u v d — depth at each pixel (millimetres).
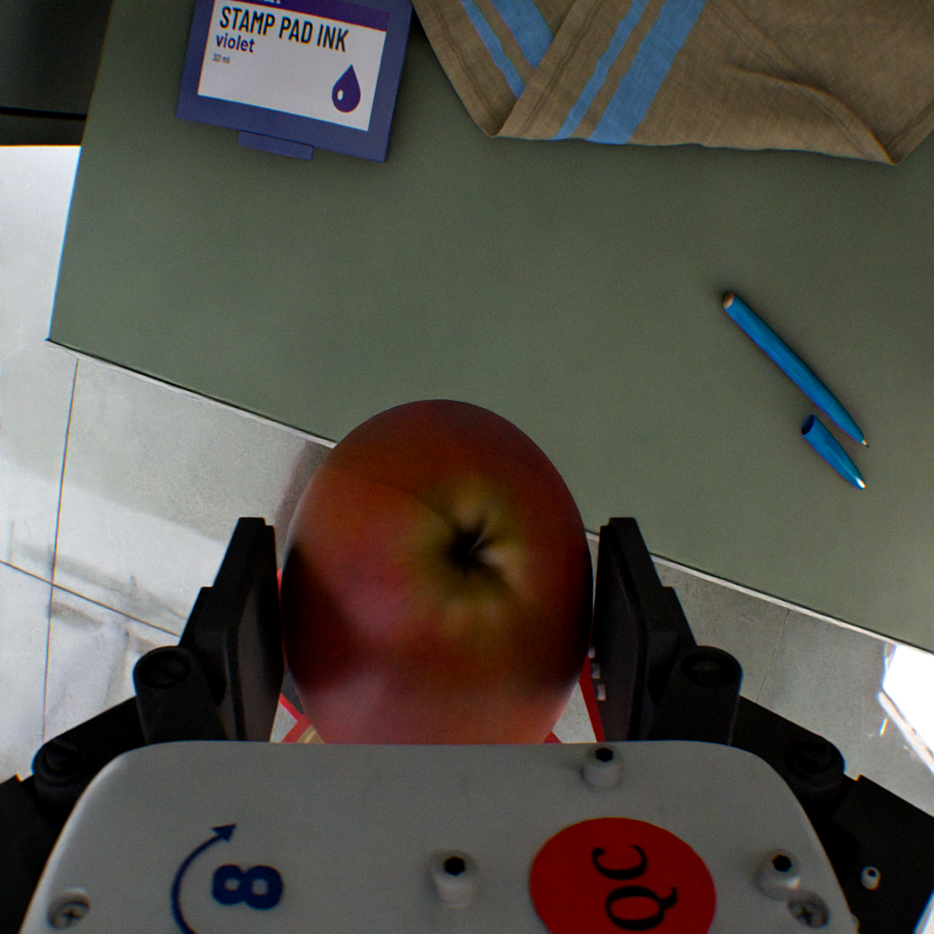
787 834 90
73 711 1313
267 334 430
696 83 402
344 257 423
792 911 81
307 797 96
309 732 591
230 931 76
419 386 440
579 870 84
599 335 437
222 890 81
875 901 98
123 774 99
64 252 413
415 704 150
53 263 1142
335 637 152
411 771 101
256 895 80
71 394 1189
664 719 122
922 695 1385
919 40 393
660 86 402
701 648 137
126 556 1252
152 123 401
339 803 95
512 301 432
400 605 146
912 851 104
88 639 1283
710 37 400
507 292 430
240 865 85
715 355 442
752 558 471
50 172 1109
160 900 80
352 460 164
